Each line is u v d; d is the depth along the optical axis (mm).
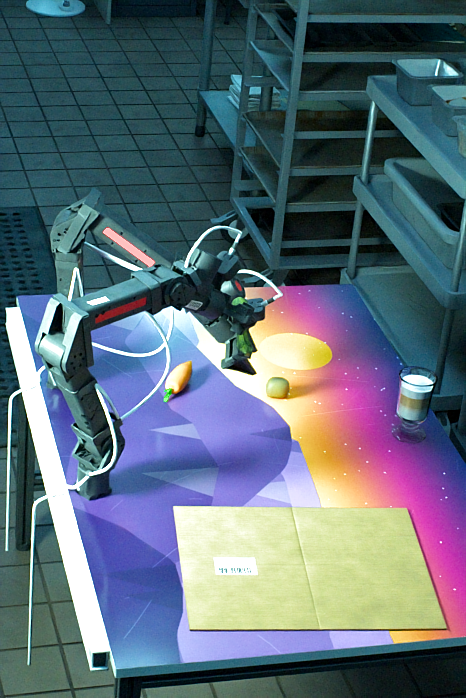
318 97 5014
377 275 5224
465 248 4358
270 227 5866
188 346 3663
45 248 5544
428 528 3138
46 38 7393
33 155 6236
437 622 2885
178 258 3325
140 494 3153
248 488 3203
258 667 2799
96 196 3274
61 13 7650
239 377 3566
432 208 4913
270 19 5246
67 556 2973
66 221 3246
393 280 5204
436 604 2930
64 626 3873
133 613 2841
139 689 2761
